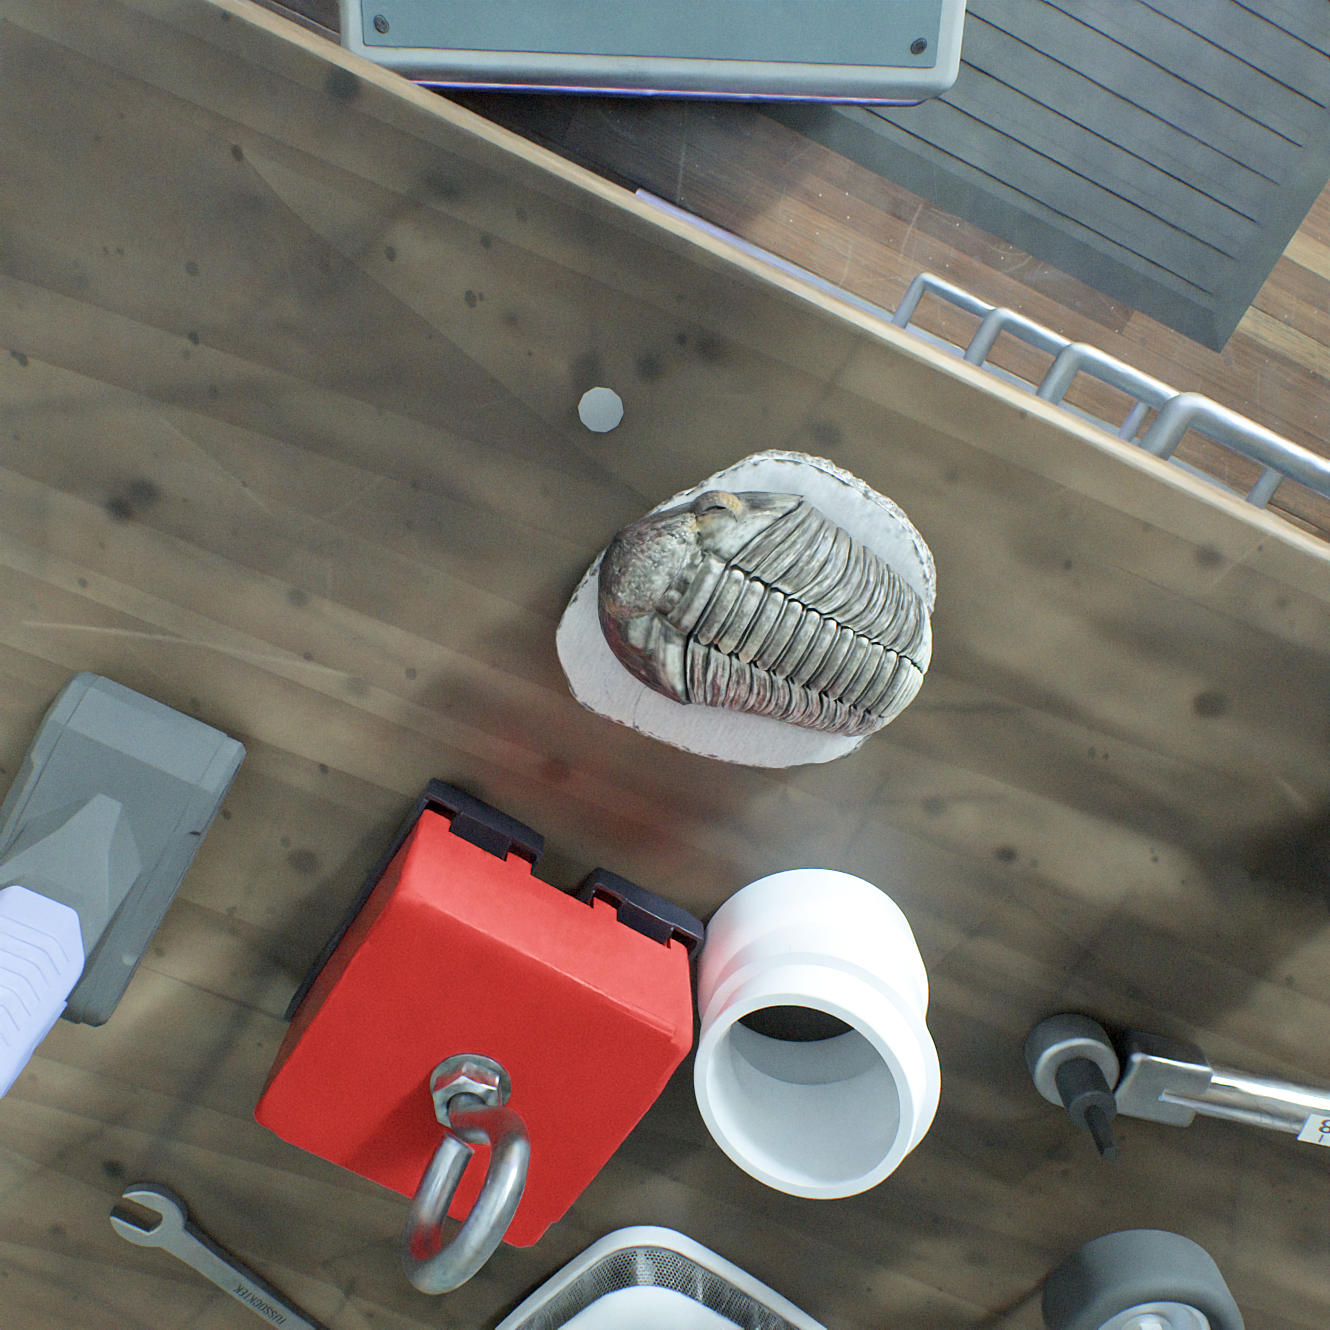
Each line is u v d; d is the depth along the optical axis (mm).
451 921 323
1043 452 335
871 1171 333
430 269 316
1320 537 1279
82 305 319
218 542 344
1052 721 366
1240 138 1130
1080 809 377
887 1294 455
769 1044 405
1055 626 355
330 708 363
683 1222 441
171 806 345
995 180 1142
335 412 330
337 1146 352
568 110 1121
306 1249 444
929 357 326
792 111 1121
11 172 307
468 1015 335
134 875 343
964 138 1128
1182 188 1146
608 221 312
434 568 347
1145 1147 429
